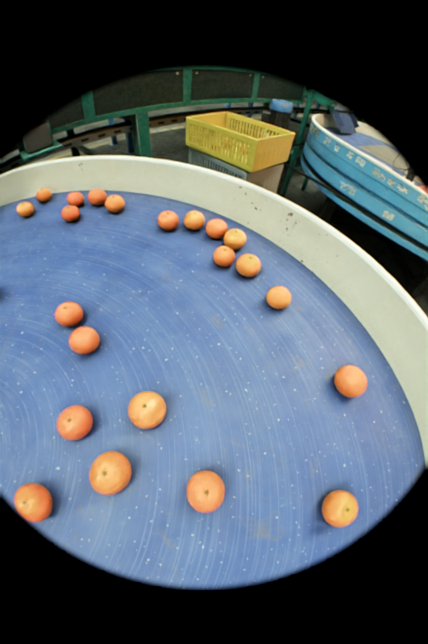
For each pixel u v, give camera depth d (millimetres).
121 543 319
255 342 536
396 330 507
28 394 440
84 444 400
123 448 402
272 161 1166
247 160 1089
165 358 503
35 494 307
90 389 457
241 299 606
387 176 1033
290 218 678
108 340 520
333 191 1353
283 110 1331
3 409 419
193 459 399
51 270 632
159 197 869
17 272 624
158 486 372
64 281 611
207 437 420
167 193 862
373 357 529
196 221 714
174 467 390
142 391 461
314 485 380
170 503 359
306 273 674
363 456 407
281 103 1296
